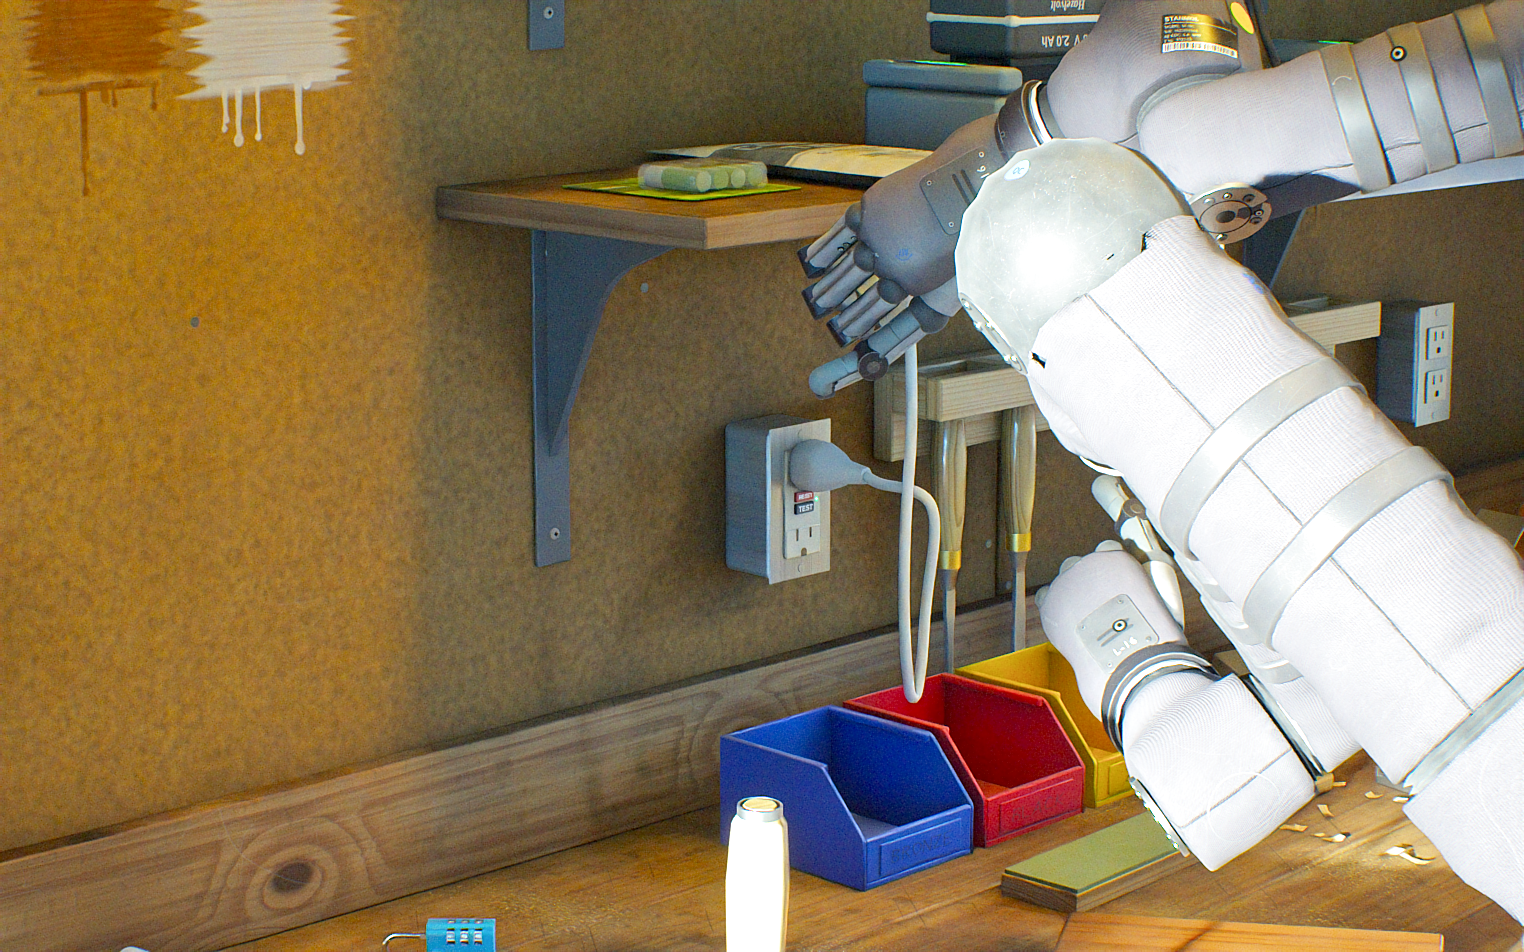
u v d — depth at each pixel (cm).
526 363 182.9
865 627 208.9
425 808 179.8
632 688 193.5
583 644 189.8
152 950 166.4
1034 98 145.1
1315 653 105.4
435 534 179.7
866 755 193.5
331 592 174.6
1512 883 100.6
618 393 188.8
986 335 116.6
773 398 198.9
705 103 190.5
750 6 192.1
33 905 160.0
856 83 200.2
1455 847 102.3
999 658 207.0
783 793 184.8
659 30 186.7
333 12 168.4
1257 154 135.0
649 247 175.3
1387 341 250.0
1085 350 110.0
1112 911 176.6
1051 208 110.9
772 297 197.4
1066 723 197.2
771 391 198.7
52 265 157.4
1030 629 219.3
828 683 204.2
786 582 202.4
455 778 181.2
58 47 155.5
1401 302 251.2
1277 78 135.8
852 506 206.1
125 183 160.0
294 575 172.4
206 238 164.5
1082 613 153.5
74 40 156.2
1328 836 189.7
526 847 186.2
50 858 160.5
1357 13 242.4
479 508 181.9
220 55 163.2
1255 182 135.6
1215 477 106.6
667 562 194.1
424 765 179.2
